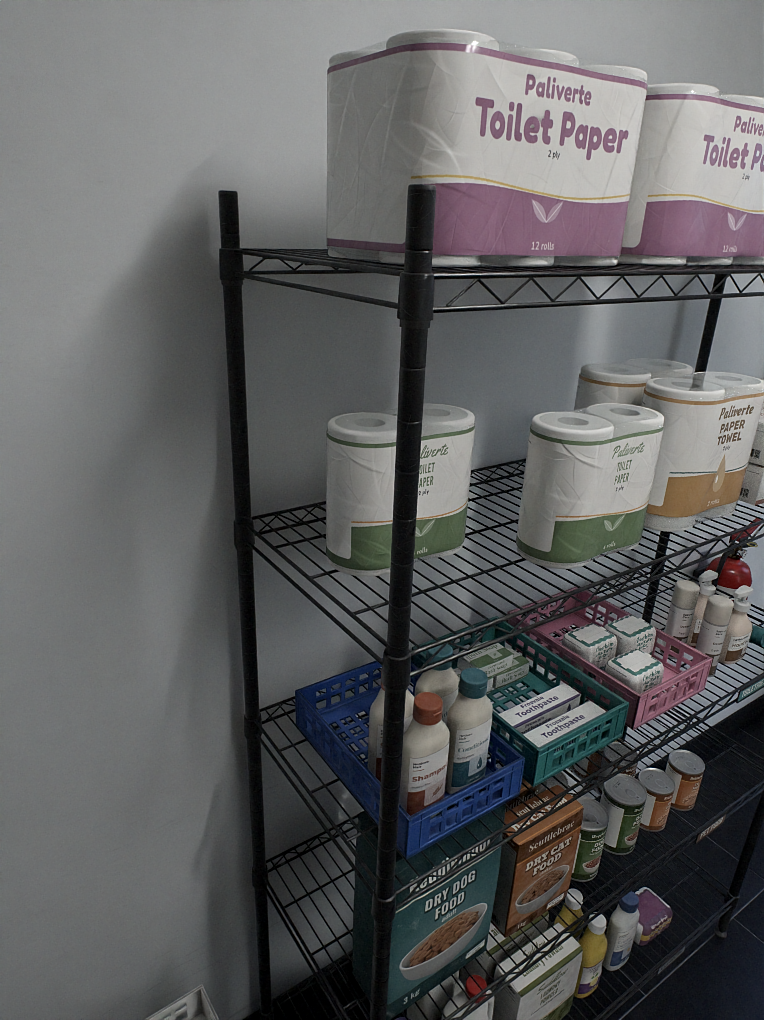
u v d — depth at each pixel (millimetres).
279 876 1485
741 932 1929
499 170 679
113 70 817
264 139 941
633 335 1532
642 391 1121
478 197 674
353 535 898
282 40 911
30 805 1089
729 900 1842
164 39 835
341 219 759
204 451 1049
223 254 914
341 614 1324
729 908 1853
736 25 1379
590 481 912
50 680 1036
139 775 1188
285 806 1421
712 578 1433
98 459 964
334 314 1094
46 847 1132
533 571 1623
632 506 987
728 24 1366
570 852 1278
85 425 938
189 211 919
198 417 1025
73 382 911
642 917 1719
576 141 719
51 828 1125
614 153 752
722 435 1062
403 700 784
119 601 1055
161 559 1071
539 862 1223
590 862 1354
